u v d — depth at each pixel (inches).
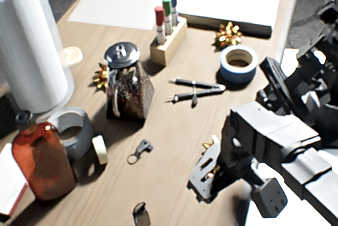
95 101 37.59
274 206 21.33
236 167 21.55
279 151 17.35
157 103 36.68
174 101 36.66
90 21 46.90
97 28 45.79
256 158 18.79
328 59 25.56
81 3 49.83
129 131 34.65
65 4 105.96
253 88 36.89
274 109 27.17
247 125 18.98
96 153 33.32
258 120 18.97
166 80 38.71
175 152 32.65
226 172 23.17
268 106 27.31
